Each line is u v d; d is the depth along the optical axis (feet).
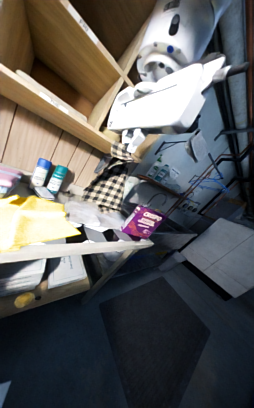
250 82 2.478
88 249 1.229
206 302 4.459
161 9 0.407
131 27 1.326
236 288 4.867
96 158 2.686
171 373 2.212
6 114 1.710
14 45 1.055
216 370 2.555
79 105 1.982
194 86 0.396
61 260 2.839
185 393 2.056
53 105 1.170
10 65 1.115
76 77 1.566
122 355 2.175
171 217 6.590
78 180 2.816
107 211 1.092
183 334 2.979
